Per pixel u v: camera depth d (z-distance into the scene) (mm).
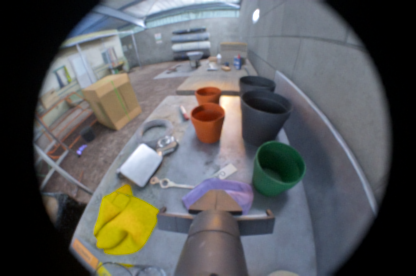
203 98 498
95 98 1486
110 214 234
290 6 327
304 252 184
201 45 6005
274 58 639
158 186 327
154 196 305
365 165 133
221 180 321
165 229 134
